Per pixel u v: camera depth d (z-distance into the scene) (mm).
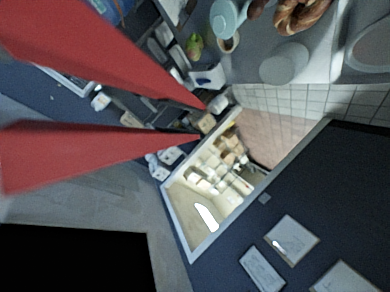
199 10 478
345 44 285
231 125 3339
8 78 1433
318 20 288
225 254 1206
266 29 373
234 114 2303
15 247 649
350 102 1062
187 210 2620
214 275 1170
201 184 3553
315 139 1274
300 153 1287
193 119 2227
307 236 949
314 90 1189
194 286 1216
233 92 2121
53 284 642
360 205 891
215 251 1269
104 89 1880
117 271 883
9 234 669
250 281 1011
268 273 972
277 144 2440
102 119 2046
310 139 1292
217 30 383
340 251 839
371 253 770
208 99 2391
